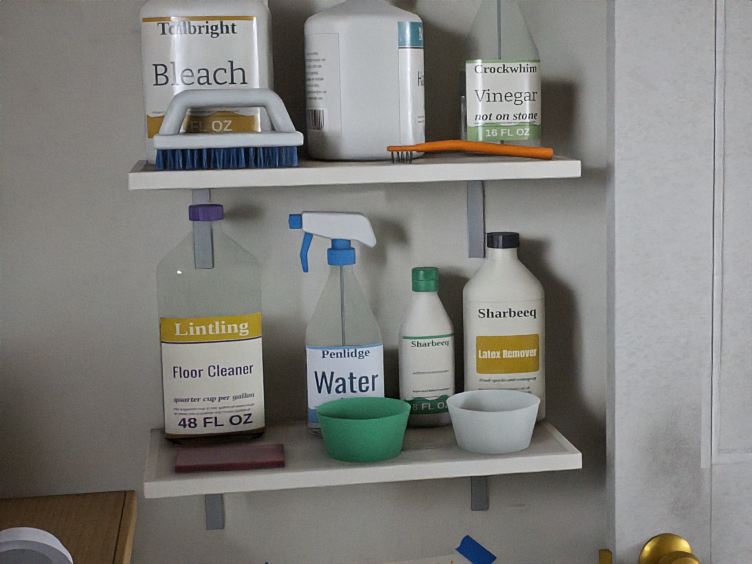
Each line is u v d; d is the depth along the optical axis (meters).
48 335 1.583
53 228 1.568
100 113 1.560
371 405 1.541
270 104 1.398
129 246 1.586
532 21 1.635
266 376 1.635
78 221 1.572
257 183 1.379
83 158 1.563
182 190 1.588
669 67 1.498
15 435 1.591
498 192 1.656
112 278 1.587
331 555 1.680
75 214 1.570
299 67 1.593
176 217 1.591
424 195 1.640
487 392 1.567
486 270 1.585
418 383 1.586
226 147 1.377
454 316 1.667
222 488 1.415
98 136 1.563
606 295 1.555
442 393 1.594
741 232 1.546
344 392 1.549
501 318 1.575
